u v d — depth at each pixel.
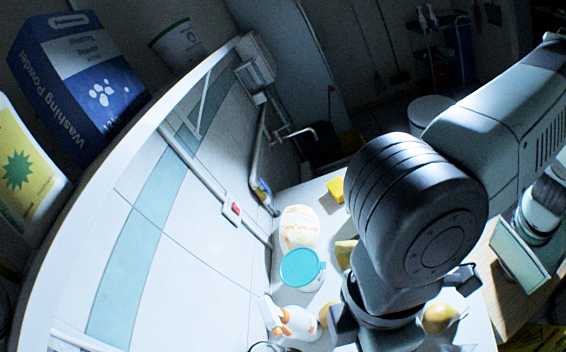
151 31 0.544
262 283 0.687
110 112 0.231
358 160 0.137
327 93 1.836
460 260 0.102
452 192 0.080
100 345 0.192
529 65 0.092
